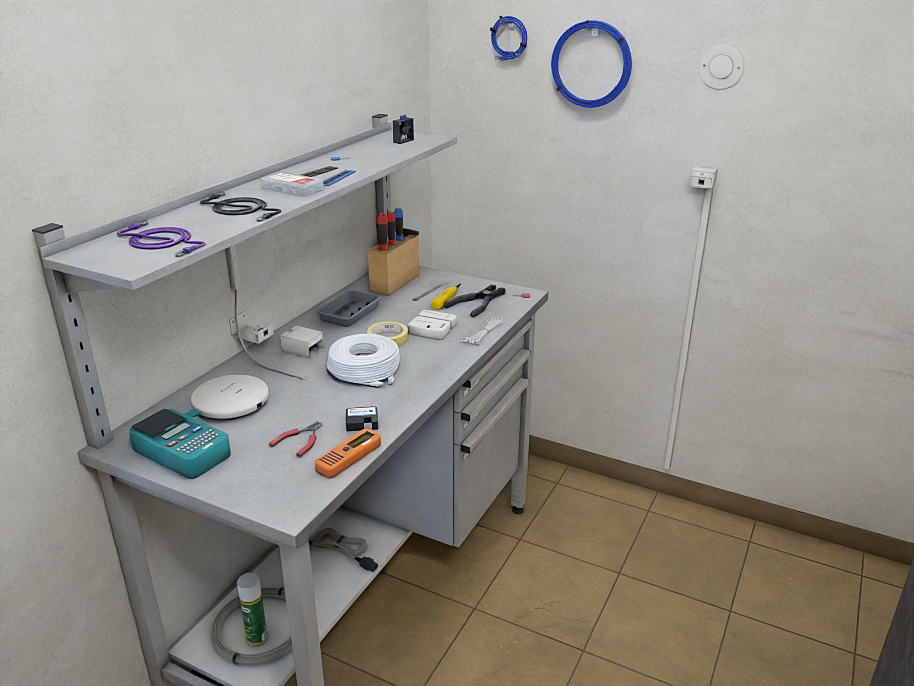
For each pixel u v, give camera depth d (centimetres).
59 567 162.7
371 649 215.6
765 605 230.6
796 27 200.9
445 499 218.0
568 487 279.0
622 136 232.5
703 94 217.5
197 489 149.4
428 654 214.3
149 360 172.6
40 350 147.9
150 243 145.2
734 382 248.2
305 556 147.5
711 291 239.5
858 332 224.7
